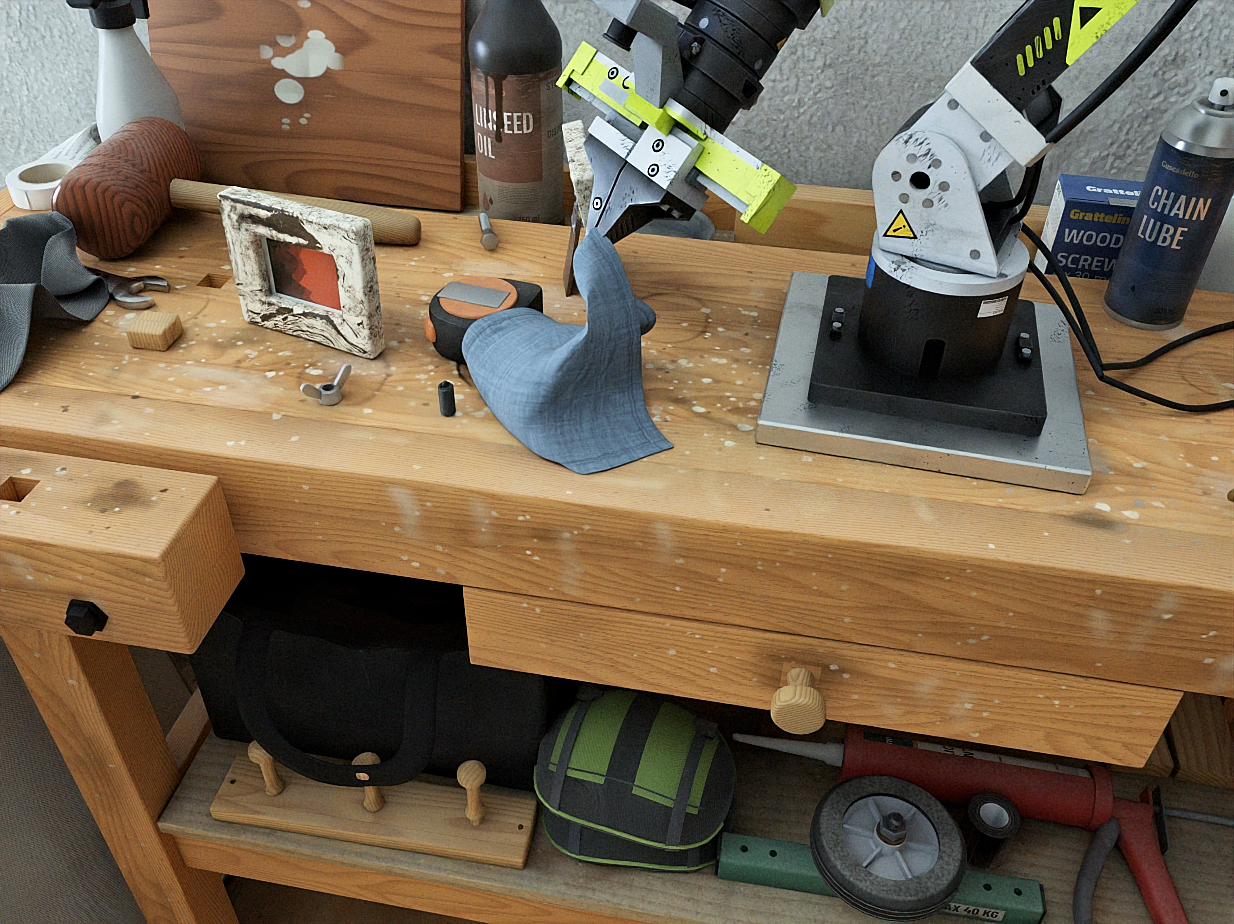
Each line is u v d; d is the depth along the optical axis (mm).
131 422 676
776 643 671
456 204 1005
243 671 886
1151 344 768
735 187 614
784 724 665
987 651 639
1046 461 632
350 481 647
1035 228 894
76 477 633
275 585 1129
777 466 653
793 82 947
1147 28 868
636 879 936
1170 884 908
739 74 618
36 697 868
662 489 634
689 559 636
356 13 951
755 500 628
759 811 990
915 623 636
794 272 803
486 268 837
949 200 612
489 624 709
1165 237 741
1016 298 655
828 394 666
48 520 604
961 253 626
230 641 954
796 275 800
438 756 975
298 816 956
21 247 782
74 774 934
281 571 1139
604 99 677
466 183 1013
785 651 674
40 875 1035
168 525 602
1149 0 855
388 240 854
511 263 844
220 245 859
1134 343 769
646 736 900
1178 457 667
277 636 949
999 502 630
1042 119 618
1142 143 926
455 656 923
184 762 1041
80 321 767
